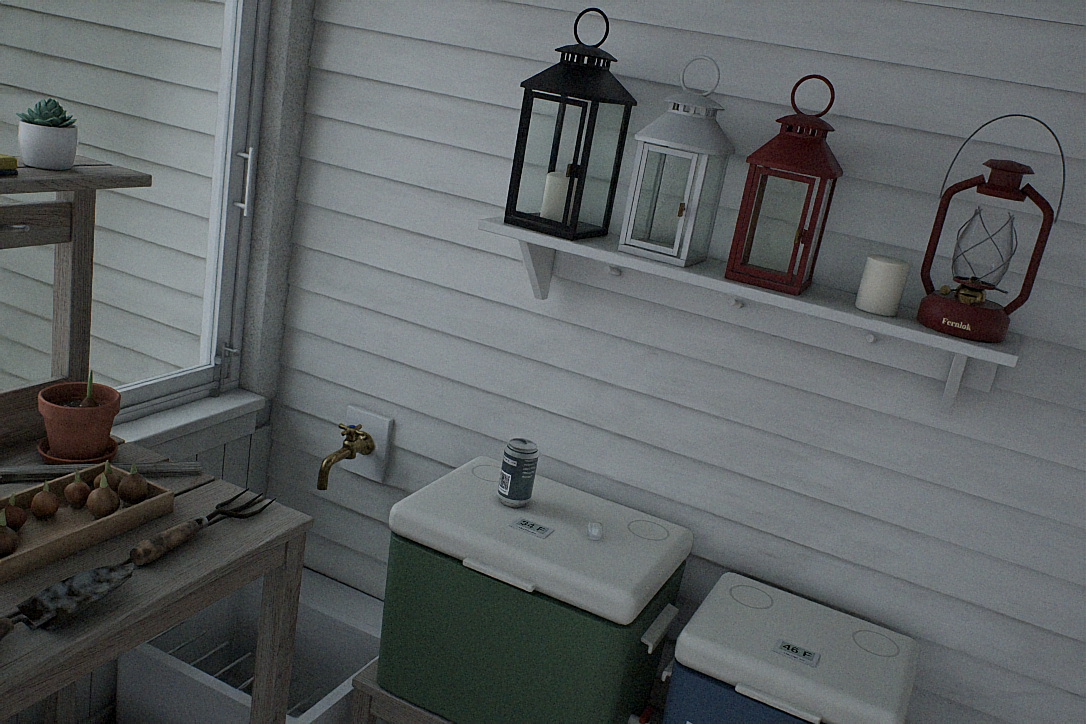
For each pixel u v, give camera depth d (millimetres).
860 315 1636
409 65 2130
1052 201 1659
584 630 1716
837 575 1944
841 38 1751
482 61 2059
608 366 2065
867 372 1846
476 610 1808
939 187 1728
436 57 2102
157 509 1546
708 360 1966
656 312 2001
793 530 1961
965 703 1880
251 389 2393
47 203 1637
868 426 1864
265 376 2403
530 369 2150
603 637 1702
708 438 2003
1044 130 1645
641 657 1838
